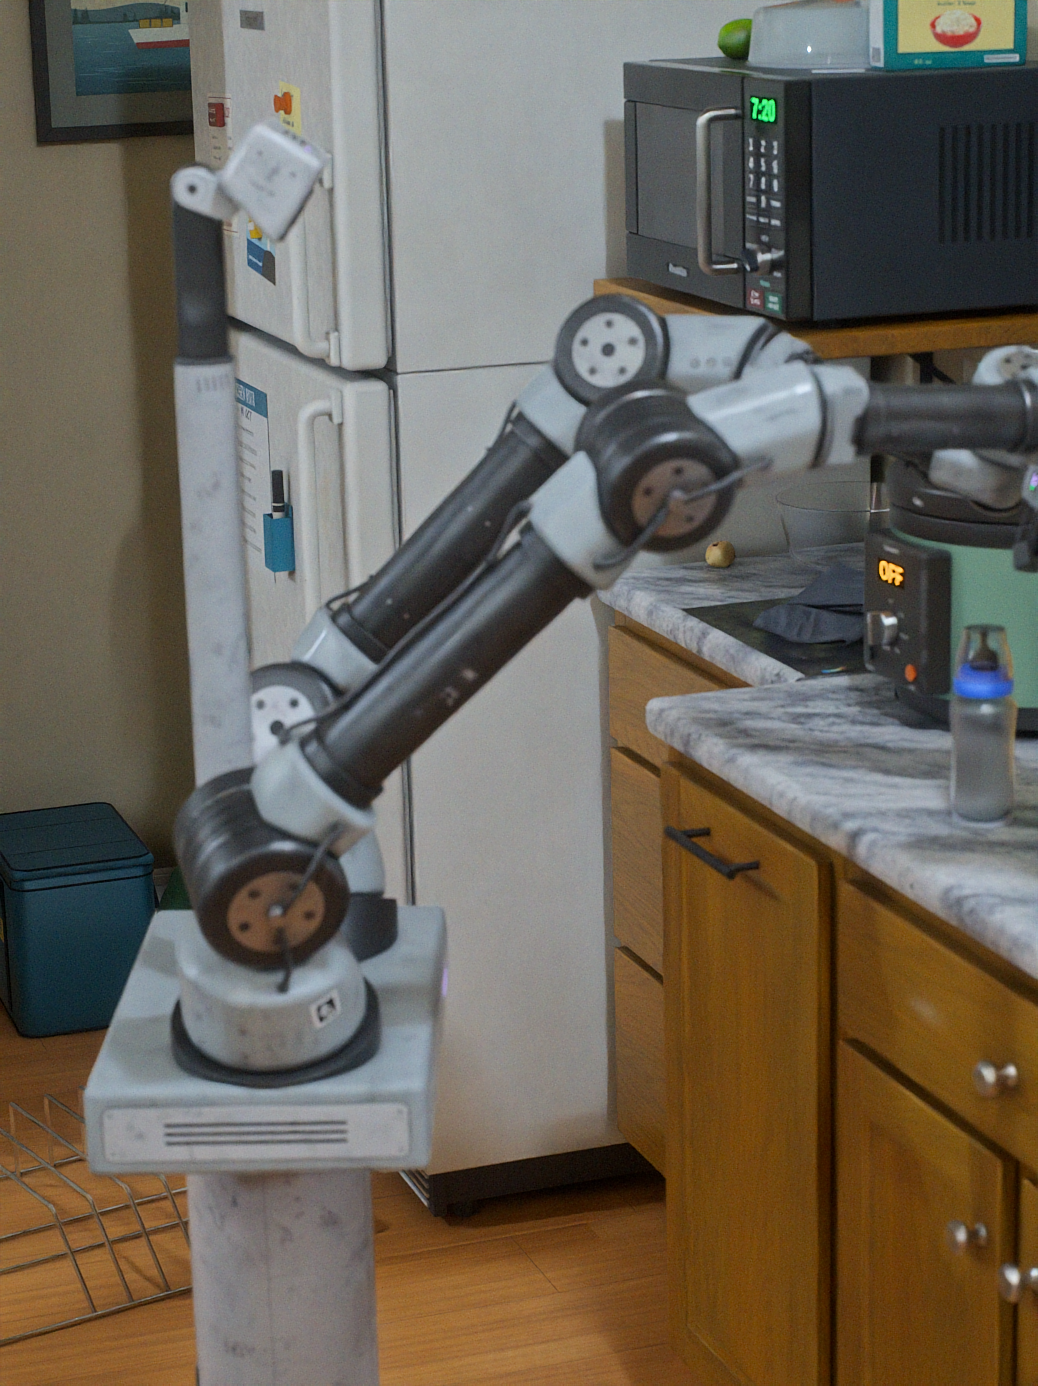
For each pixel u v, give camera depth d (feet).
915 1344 9.758
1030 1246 8.889
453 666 8.123
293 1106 8.504
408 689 8.152
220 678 8.933
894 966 9.556
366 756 8.201
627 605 13.089
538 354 13.230
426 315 13.024
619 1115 13.893
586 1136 14.173
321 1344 9.276
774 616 12.233
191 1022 8.570
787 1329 10.748
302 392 13.632
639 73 12.380
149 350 17.190
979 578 10.481
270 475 14.311
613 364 9.403
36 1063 16.208
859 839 9.672
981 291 11.542
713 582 13.157
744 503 13.712
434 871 13.618
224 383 8.744
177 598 17.570
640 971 13.438
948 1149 9.334
